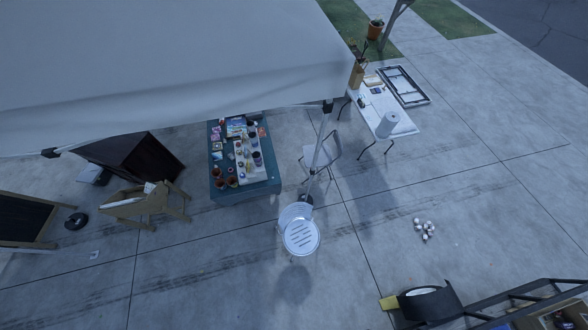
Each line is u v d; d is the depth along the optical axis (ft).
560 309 5.614
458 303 5.671
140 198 6.081
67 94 2.120
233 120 7.943
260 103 2.824
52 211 7.732
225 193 6.388
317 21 2.877
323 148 8.474
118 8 2.418
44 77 2.186
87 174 8.476
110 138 6.869
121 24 2.409
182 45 2.417
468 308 5.767
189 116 2.697
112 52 2.346
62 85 2.156
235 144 7.063
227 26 2.509
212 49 2.415
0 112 2.028
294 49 2.491
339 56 2.540
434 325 5.536
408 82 12.918
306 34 2.551
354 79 8.601
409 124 7.895
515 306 5.796
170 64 2.323
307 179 8.872
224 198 6.598
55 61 2.271
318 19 2.935
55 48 2.319
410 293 6.815
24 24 2.312
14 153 2.491
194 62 2.357
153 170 7.775
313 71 2.579
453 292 5.834
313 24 2.765
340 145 7.430
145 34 2.427
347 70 2.703
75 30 2.358
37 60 2.265
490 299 5.927
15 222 6.812
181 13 2.472
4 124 2.144
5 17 2.297
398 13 12.838
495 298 5.897
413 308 5.788
